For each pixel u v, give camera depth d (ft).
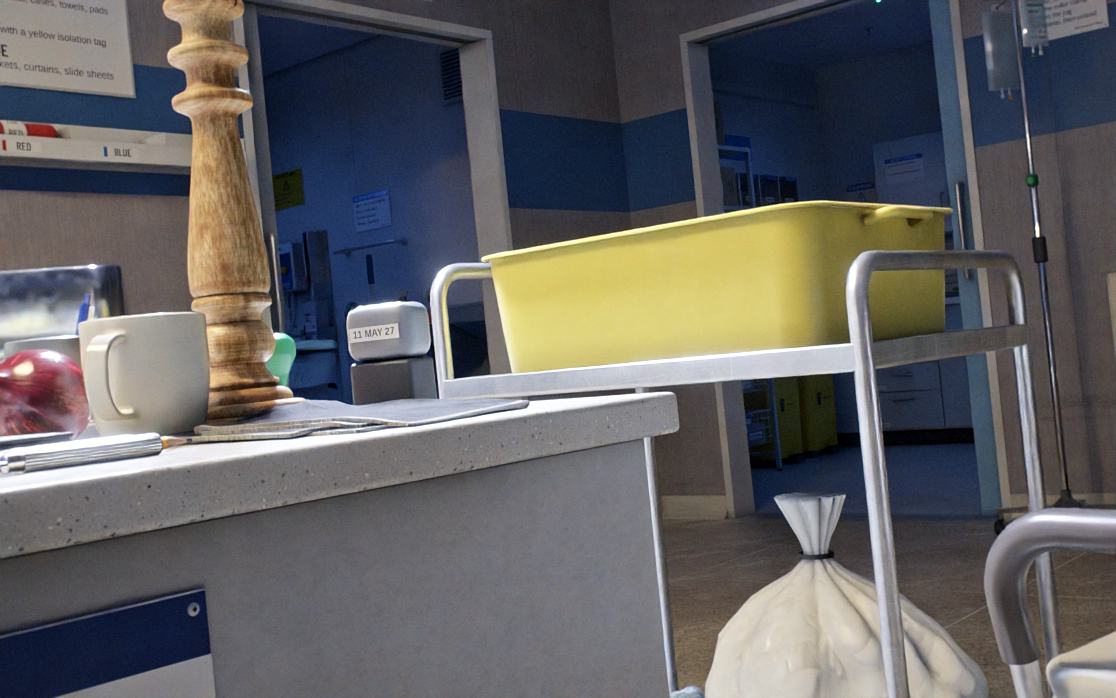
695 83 18.309
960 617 10.789
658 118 18.648
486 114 17.034
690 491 18.619
